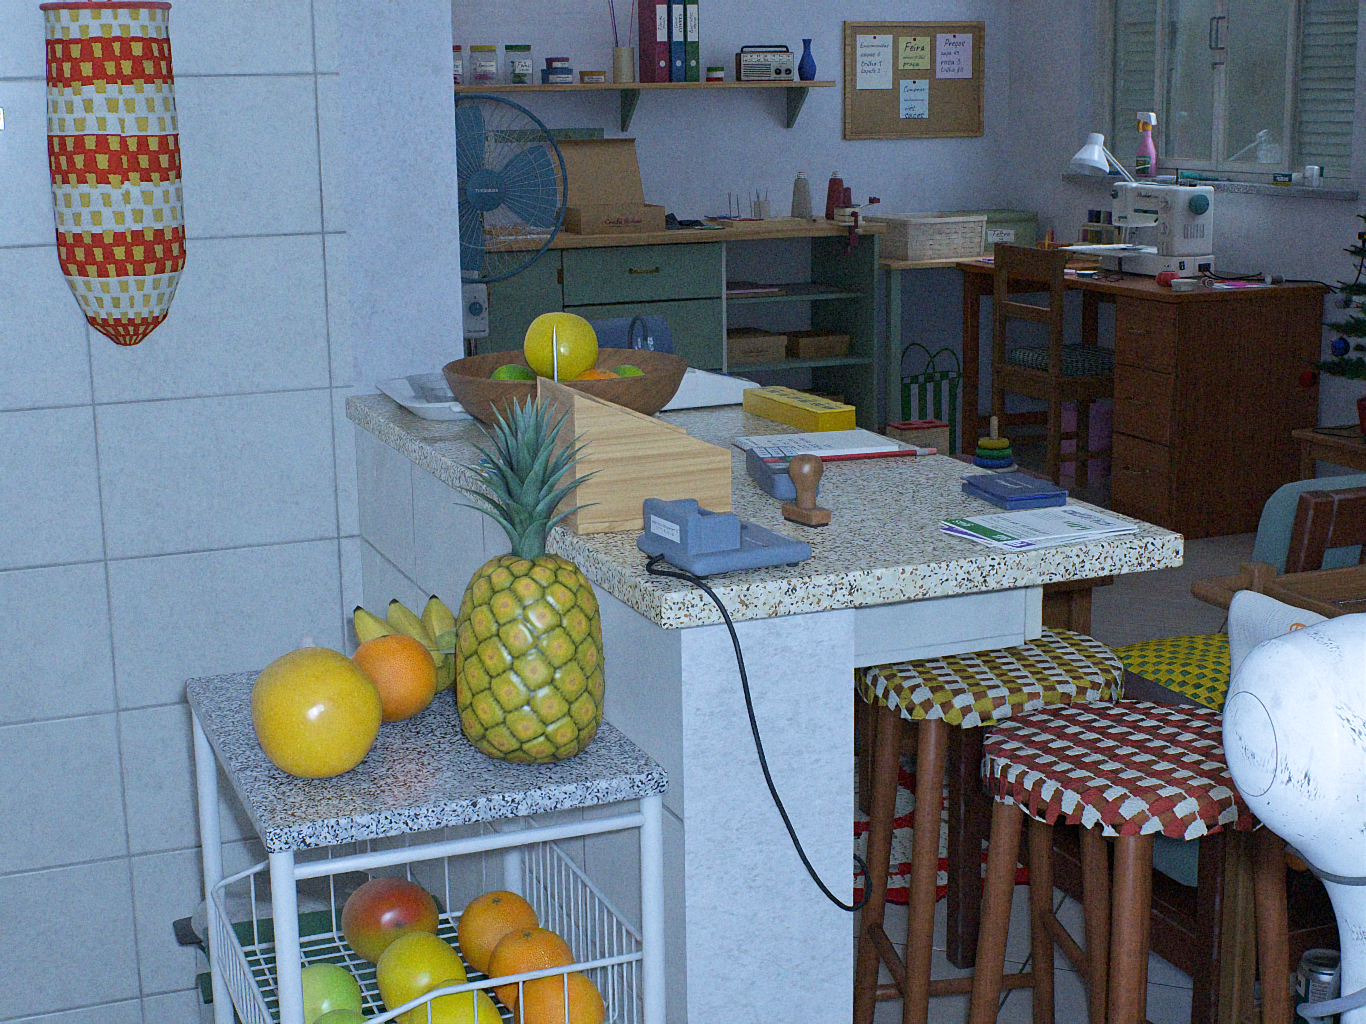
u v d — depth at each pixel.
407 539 2.360
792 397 2.304
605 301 6.650
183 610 2.542
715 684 1.555
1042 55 7.455
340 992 1.611
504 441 1.543
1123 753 2.022
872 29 7.423
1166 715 2.166
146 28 2.264
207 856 1.795
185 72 2.420
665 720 1.583
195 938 2.379
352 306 2.553
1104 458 6.999
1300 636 0.900
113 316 2.327
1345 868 0.900
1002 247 6.547
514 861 1.909
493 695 1.494
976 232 7.164
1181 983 3.056
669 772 1.585
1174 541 1.696
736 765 1.576
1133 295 6.022
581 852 1.825
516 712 1.490
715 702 1.558
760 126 7.342
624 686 1.669
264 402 2.532
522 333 6.560
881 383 7.731
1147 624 5.101
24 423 2.425
